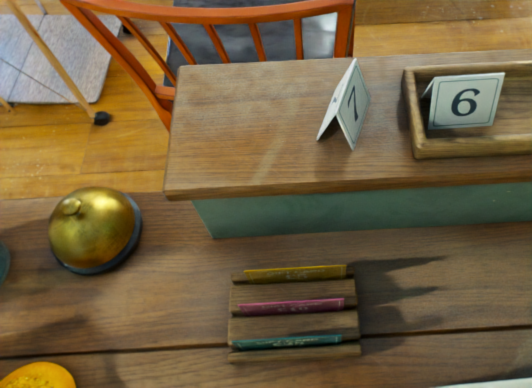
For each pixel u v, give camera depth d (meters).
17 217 0.520
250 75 0.438
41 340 0.457
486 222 0.506
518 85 0.419
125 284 0.482
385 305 0.469
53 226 0.465
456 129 0.397
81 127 1.646
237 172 0.388
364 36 1.839
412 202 0.452
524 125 0.398
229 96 0.426
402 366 0.441
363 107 0.409
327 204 0.445
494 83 0.371
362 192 0.427
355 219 0.480
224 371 0.441
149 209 0.523
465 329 0.457
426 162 0.390
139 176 1.548
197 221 0.515
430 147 0.375
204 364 0.444
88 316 0.467
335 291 0.453
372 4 1.926
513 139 0.375
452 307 0.467
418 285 0.478
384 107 0.418
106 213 0.469
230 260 0.493
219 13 0.749
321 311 0.450
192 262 0.493
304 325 0.438
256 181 0.384
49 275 0.488
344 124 0.375
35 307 0.472
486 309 0.465
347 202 0.444
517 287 0.476
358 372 0.439
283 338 0.400
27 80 1.622
